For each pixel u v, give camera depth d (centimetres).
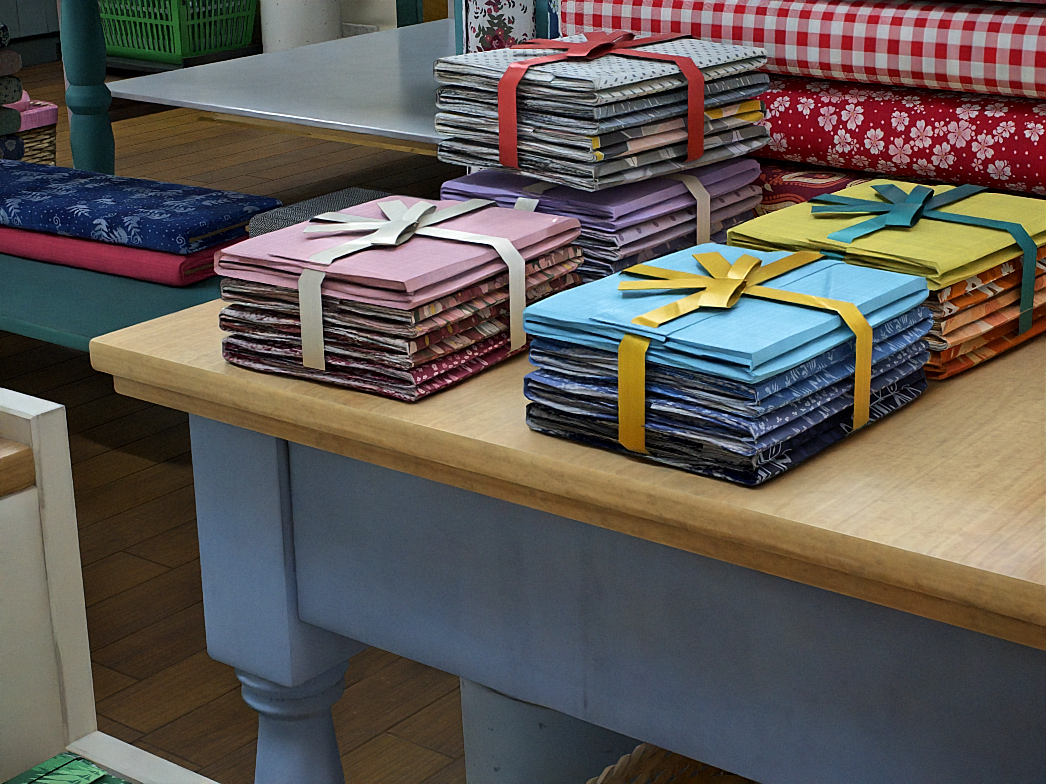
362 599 88.0
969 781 70.3
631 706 79.5
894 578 65.6
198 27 482.3
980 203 88.9
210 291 229.1
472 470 76.6
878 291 75.7
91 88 284.8
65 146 411.5
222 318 84.7
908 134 96.8
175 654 183.5
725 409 70.1
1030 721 68.1
